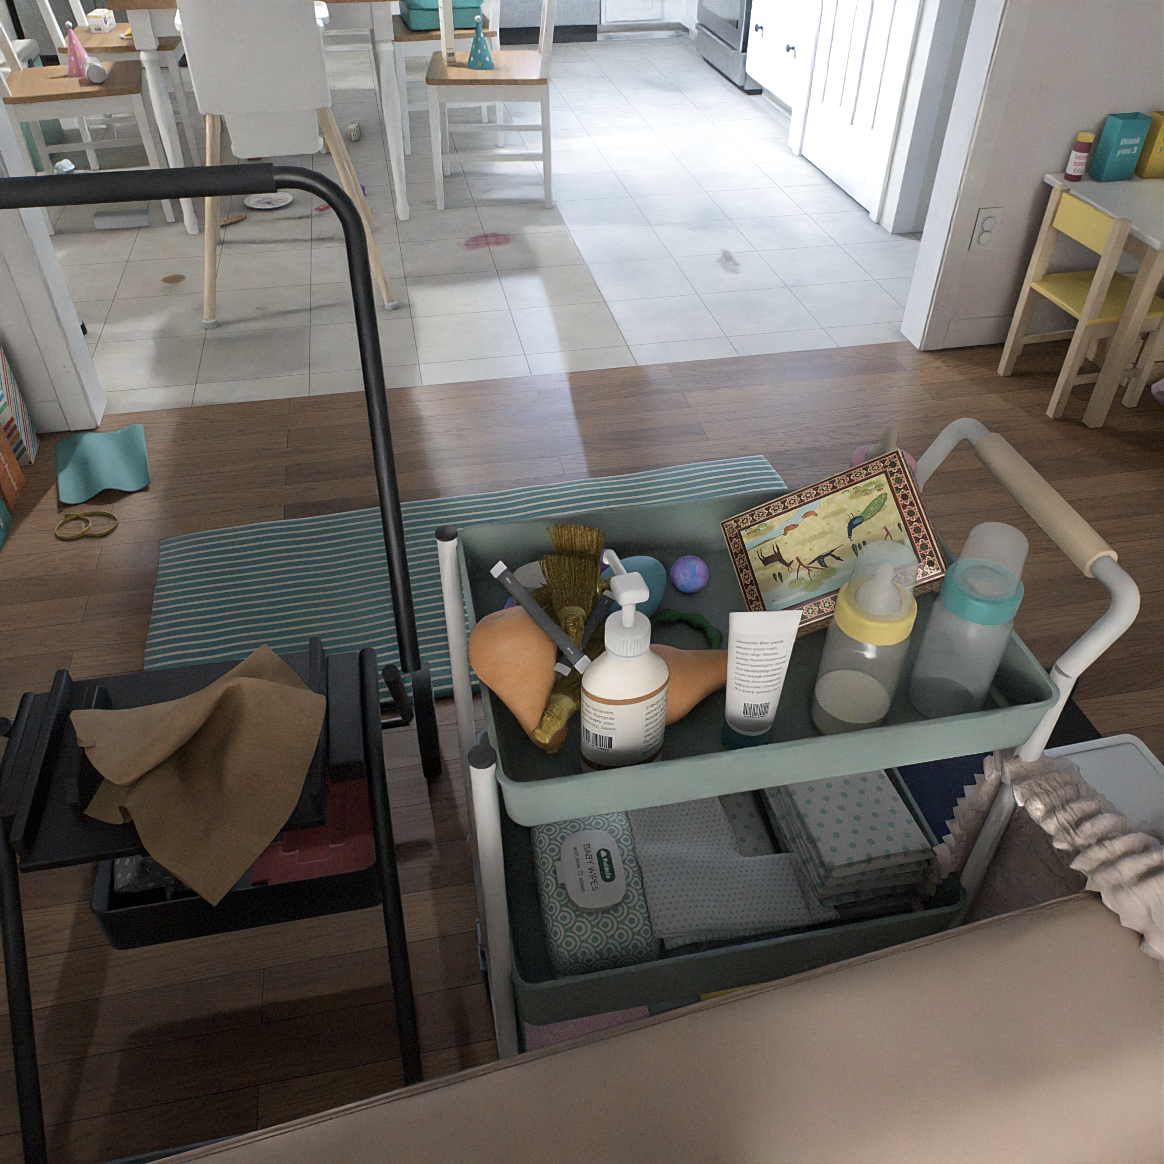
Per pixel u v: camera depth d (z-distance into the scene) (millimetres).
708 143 4403
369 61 5493
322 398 2674
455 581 933
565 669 767
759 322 3043
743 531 845
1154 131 2514
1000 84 2446
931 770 1324
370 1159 605
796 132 4253
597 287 3231
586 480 2364
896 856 970
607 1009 949
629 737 734
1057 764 834
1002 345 2936
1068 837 772
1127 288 2579
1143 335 2651
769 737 795
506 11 5625
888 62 3474
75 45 3410
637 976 914
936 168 3479
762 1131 617
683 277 3296
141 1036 1356
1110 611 750
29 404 2475
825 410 2643
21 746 1116
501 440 2519
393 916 1119
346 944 1461
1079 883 849
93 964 1435
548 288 3223
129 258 3387
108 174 1100
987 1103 633
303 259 3390
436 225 3636
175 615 1985
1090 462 2459
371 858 1390
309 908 1309
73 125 4549
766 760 742
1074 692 1860
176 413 2610
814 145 4134
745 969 950
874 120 3641
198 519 2256
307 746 1052
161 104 3268
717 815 1074
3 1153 1243
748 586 841
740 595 945
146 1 3039
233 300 3139
